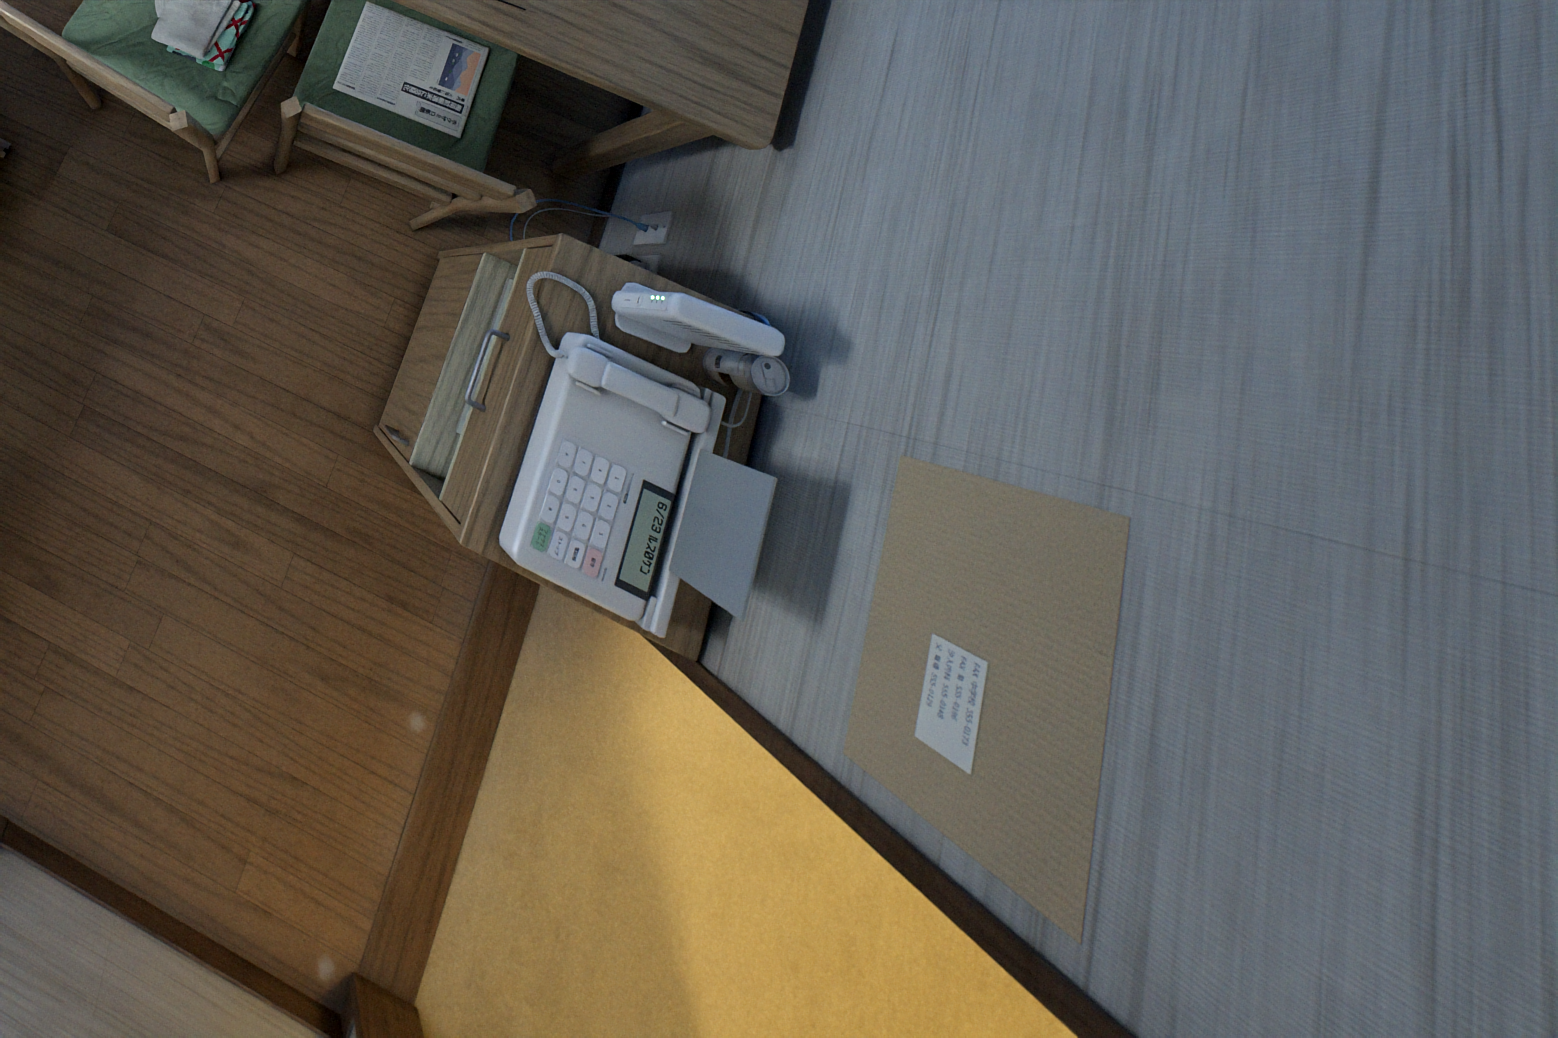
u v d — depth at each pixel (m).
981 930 0.574
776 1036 1.426
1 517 1.666
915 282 0.885
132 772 1.539
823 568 0.844
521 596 1.622
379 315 1.782
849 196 1.047
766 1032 1.428
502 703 1.569
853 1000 1.441
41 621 1.611
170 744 1.552
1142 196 0.688
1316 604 0.488
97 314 1.783
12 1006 1.191
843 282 0.992
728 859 1.500
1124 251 0.683
